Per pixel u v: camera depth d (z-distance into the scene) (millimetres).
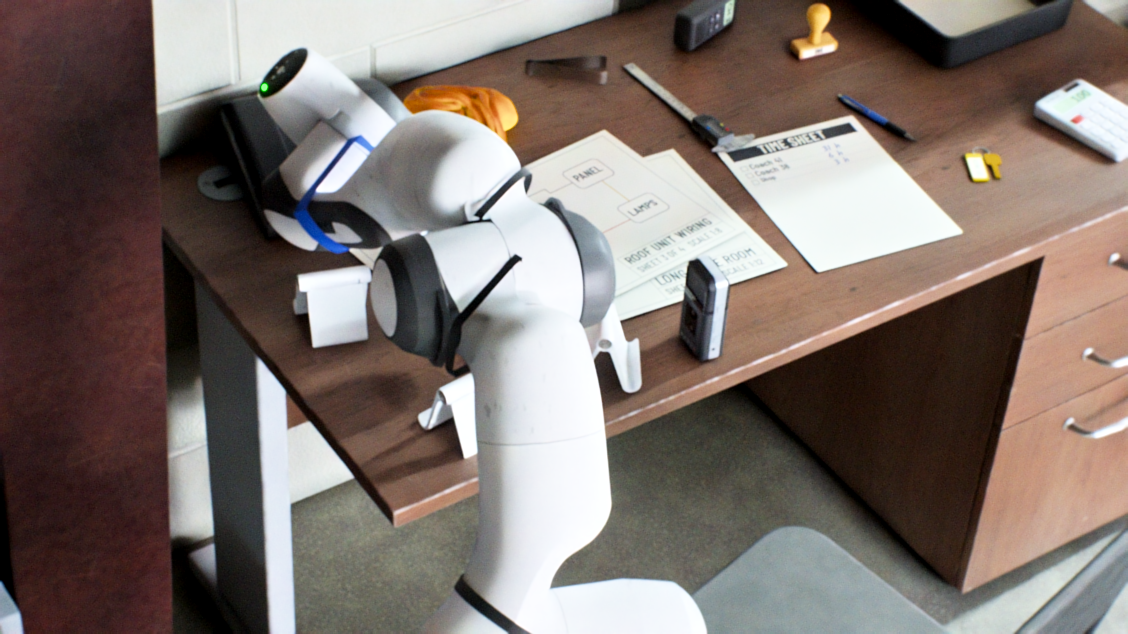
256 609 3145
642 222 2850
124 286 2405
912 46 3190
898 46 3197
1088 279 3018
